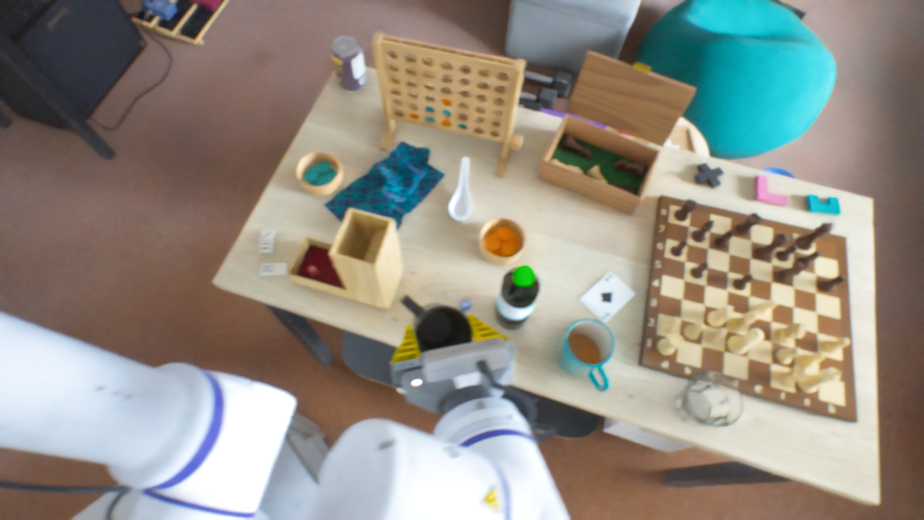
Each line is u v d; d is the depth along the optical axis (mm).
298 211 1068
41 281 1795
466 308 969
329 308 979
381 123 1168
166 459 646
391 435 386
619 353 949
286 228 1051
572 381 926
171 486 677
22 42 1757
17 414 505
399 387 1561
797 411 909
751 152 1895
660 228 1047
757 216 1008
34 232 1875
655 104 1015
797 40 1903
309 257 1020
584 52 2087
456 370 563
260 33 2311
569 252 1036
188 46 2270
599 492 1531
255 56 2251
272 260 1020
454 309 701
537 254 1033
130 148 2035
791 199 1095
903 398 1660
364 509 360
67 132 2064
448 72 943
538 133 1161
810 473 867
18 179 1968
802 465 872
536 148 1144
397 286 1000
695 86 1789
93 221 1896
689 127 1521
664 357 934
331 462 416
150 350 1696
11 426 508
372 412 1620
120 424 593
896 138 2102
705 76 1758
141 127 2080
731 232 994
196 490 701
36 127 2073
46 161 2004
